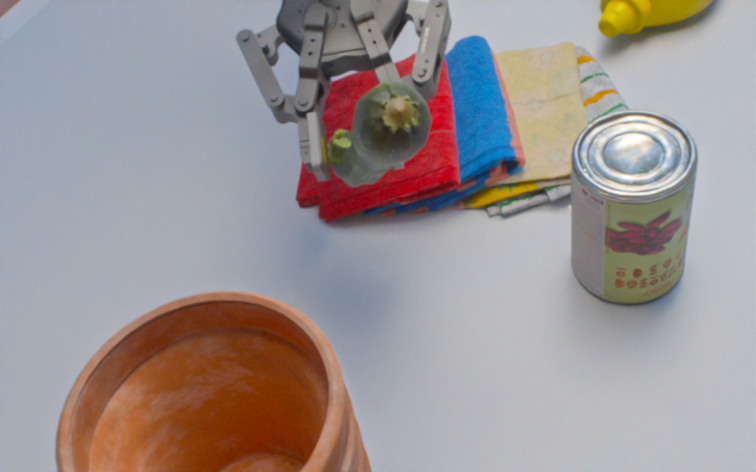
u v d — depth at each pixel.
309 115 0.633
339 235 0.791
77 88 0.937
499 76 0.809
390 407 0.694
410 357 0.716
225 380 0.539
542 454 0.659
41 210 0.852
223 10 0.976
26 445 0.718
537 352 0.704
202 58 0.939
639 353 0.693
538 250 0.756
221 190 0.837
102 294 0.789
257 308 0.504
